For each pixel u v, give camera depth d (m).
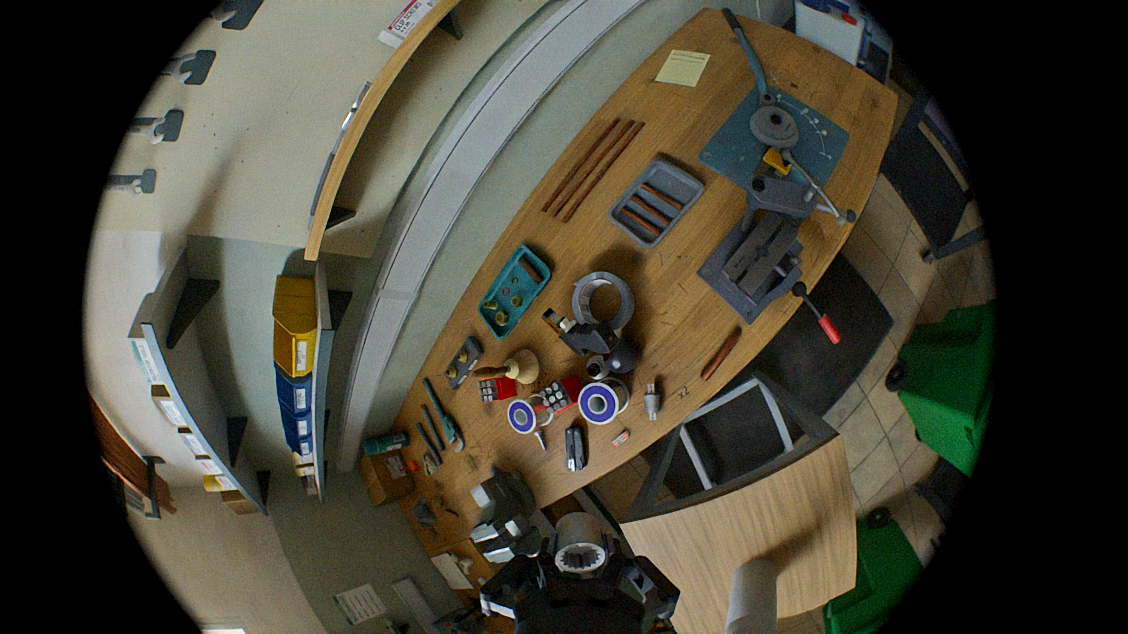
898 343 0.453
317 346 0.343
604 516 1.284
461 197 0.486
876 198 0.476
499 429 0.660
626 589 0.853
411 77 0.256
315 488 0.772
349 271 0.477
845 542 0.141
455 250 0.630
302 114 0.194
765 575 0.206
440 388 0.820
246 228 0.239
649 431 0.441
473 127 0.381
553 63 0.338
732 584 0.246
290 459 0.740
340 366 0.641
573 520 0.204
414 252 0.515
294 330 0.308
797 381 0.821
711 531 0.324
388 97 0.262
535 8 0.231
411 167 0.383
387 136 0.313
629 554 1.063
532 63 0.323
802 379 0.806
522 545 0.484
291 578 0.430
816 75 0.171
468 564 0.721
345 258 0.450
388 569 0.794
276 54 0.092
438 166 0.407
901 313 0.441
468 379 0.735
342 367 0.649
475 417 0.716
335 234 0.376
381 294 0.534
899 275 0.439
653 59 0.409
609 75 0.439
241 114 0.118
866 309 0.593
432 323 0.777
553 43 0.301
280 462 0.703
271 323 0.403
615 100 0.480
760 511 0.279
